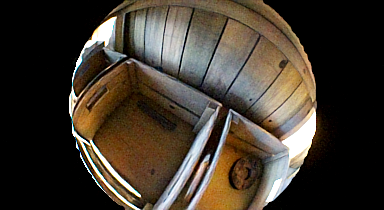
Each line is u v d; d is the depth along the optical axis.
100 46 0.372
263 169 0.327
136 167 0.247
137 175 0.230
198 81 0.521
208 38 0.341
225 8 0.173
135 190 0.188
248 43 0.281
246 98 0.451
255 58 0.306
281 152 0.261
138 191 0.190
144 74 0.325
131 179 0.211
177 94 0.315
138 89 0.419
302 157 0.378
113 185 0.134
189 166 0.157
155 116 0.359
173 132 0.368
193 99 0.296
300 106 0.274
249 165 0.319
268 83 0.340
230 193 0.251
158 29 0.386
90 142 0.200
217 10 0.189
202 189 0.131
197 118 0.353
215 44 0.348
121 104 0.369
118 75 0.283
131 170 0.233
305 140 0.207
